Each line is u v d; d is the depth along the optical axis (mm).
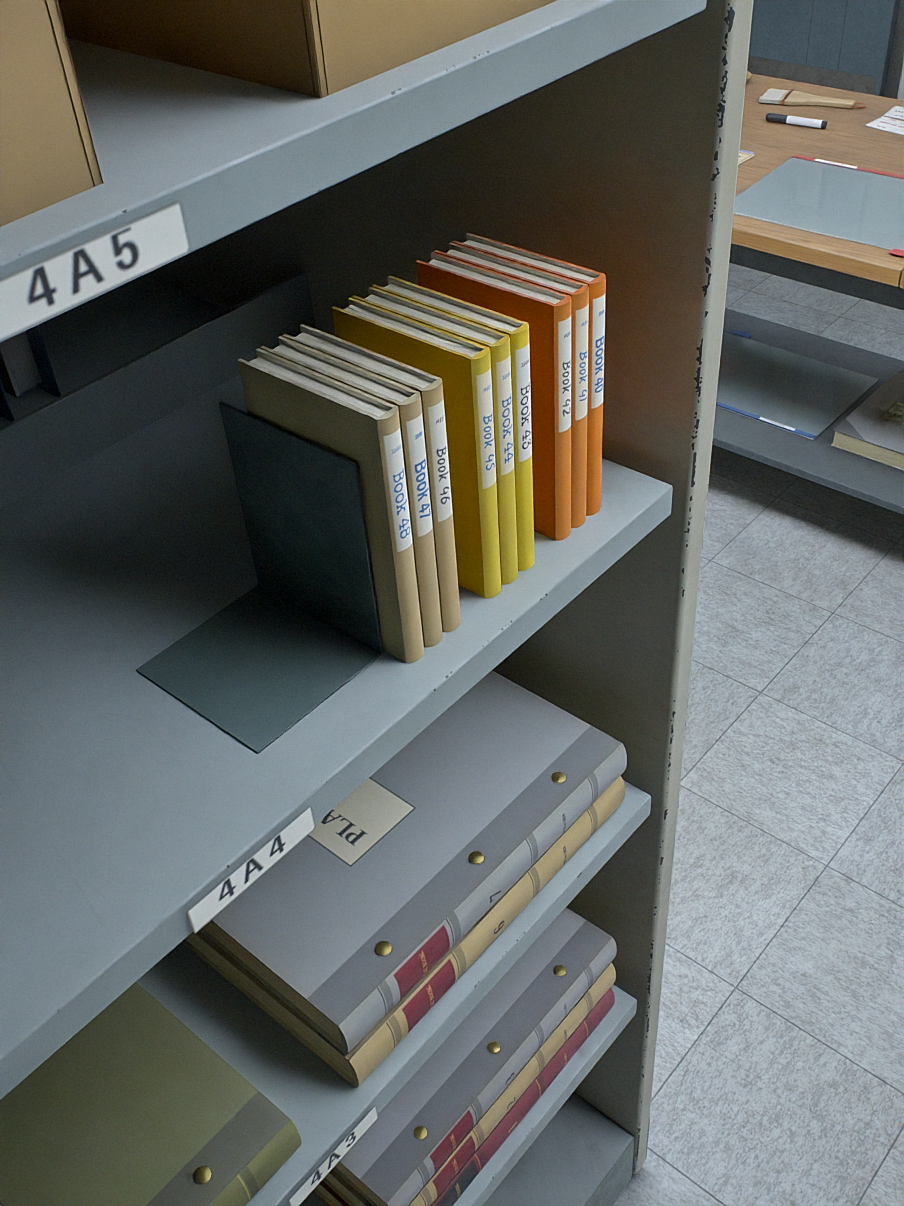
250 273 1148
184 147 493
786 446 2694
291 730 736
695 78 735
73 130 450
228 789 703
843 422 2676
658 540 973
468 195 909
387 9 537
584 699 1158
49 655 803
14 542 903
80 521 918
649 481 911
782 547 2769
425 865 992
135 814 693
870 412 2700
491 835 1011
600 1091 1616
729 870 2101
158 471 964
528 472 789
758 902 2048
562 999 1245
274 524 783
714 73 725
